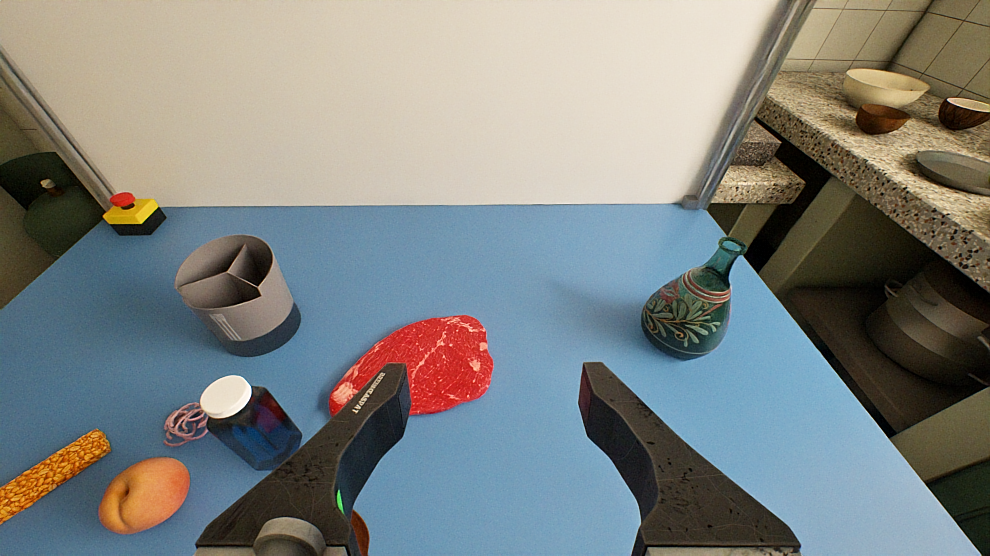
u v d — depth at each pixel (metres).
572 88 0.771
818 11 1.256
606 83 0.767
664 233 0.897
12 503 0.455
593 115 0.813
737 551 0.100
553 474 0.510
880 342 1.025
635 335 0.680
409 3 0.656
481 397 0.586
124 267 0.765
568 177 0.917
